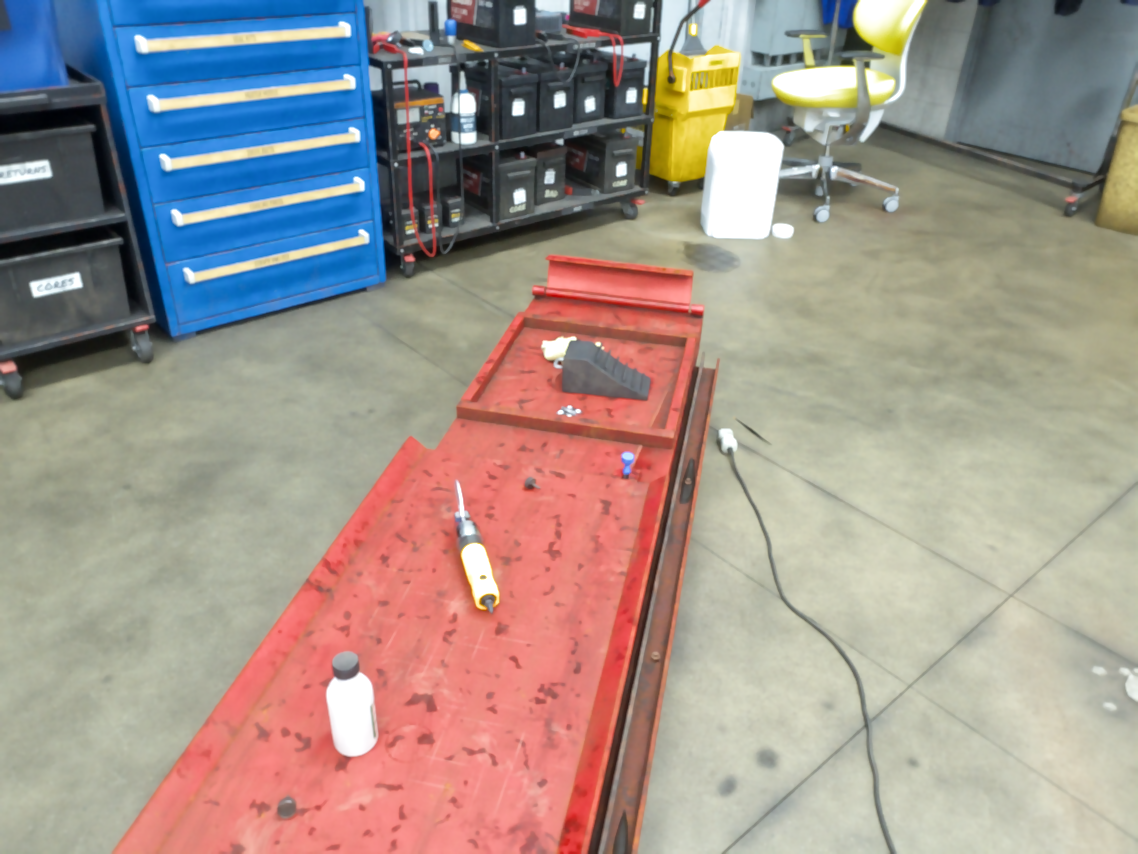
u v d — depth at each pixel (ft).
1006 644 5.785
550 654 4.374
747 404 8.354
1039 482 7.401
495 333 9.476
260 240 9.169
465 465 5.752
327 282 9.888
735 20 15.854
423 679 4.212
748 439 7.826
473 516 5.297
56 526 6.491
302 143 8.887
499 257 11.373
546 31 11.109
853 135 12.895
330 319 9.637
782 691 5.384
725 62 12.870
